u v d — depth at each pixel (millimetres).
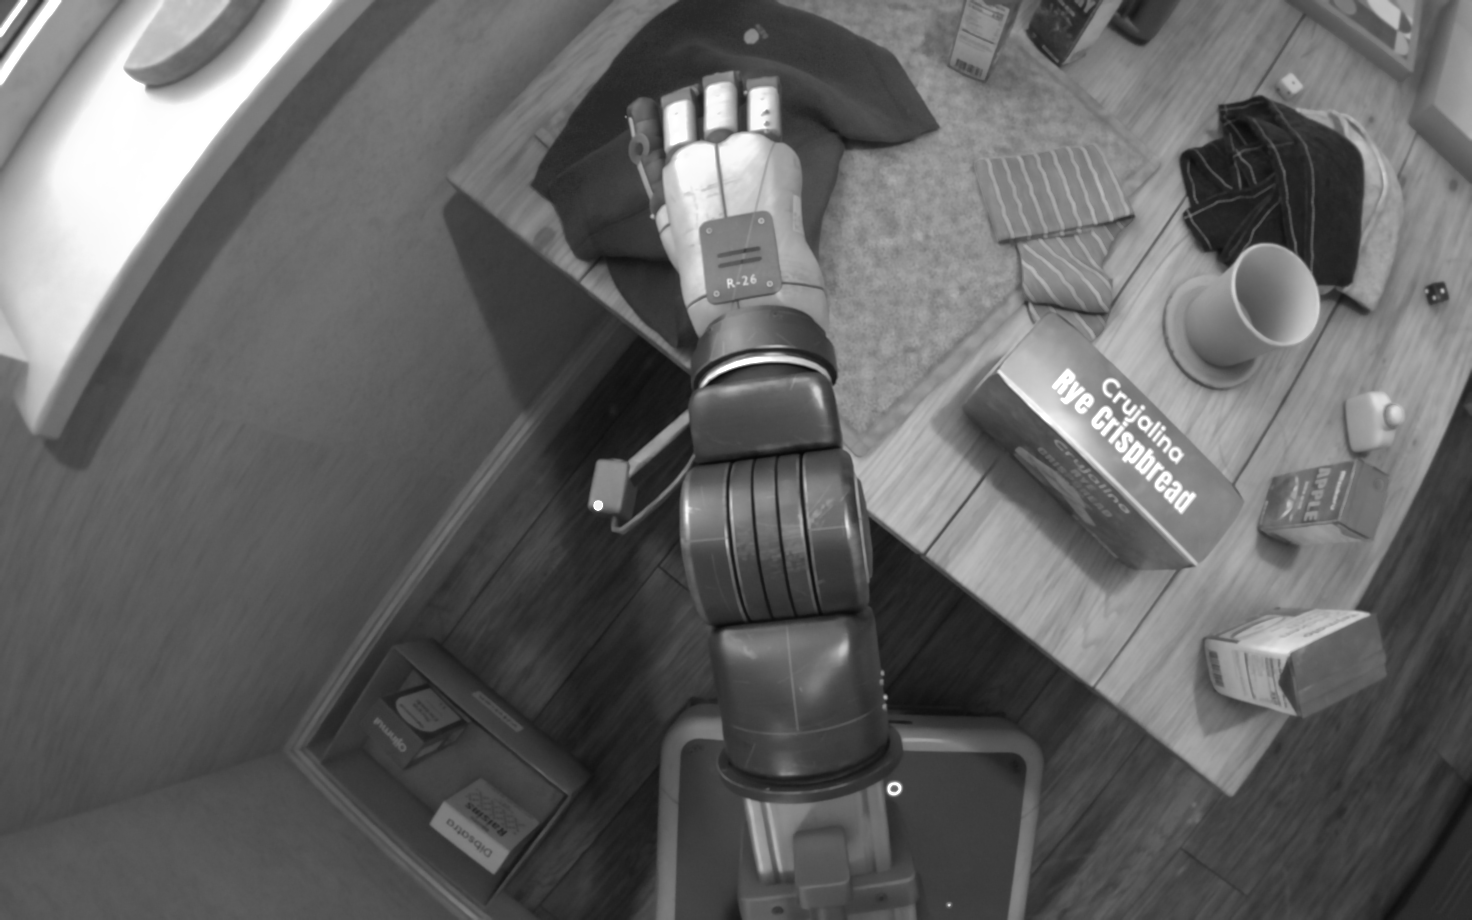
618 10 653
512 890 1282
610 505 408
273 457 725
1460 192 632
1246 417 610
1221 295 537
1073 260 614
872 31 643
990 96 636
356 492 923
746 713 355
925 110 631
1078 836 1284
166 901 691
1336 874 1260
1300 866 1265
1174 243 625
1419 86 642
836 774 356
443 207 721
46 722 559
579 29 697
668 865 1037
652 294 621
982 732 1060
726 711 364
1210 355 592
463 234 781
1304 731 1294
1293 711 465
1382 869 1257
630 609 1333
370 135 568
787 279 395
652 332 621
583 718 1315
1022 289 618
